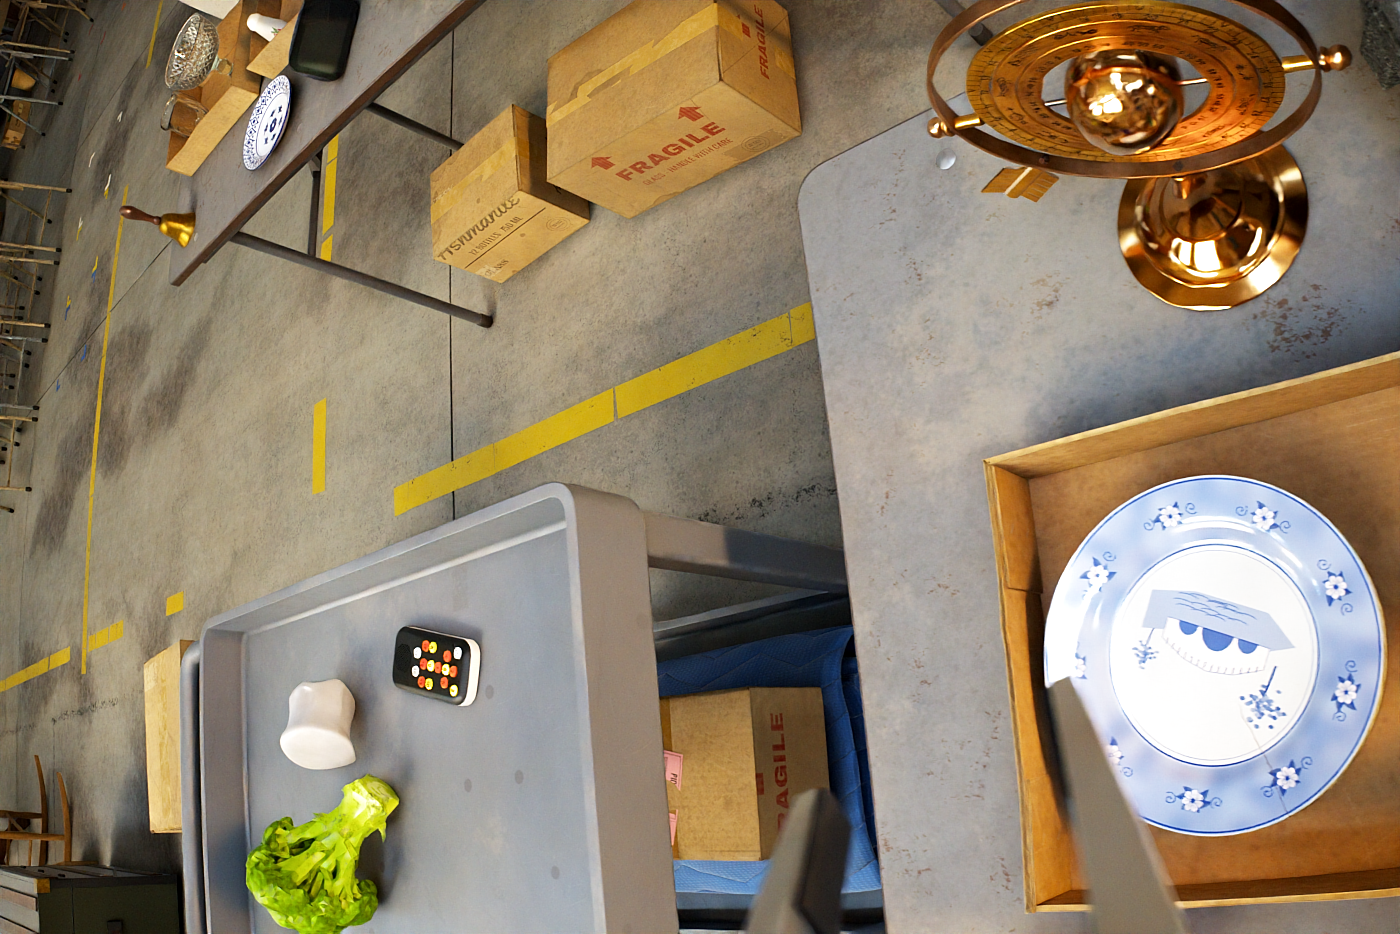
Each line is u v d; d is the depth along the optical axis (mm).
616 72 1837
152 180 4538
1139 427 565
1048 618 600
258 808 1219
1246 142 508
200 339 3675
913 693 701
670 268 1995
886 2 1727
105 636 4023
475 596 965
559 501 835
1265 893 480
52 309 5649
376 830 1030
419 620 1023
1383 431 512
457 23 1360
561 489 811
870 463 753
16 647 5201
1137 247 629
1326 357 543
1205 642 547
